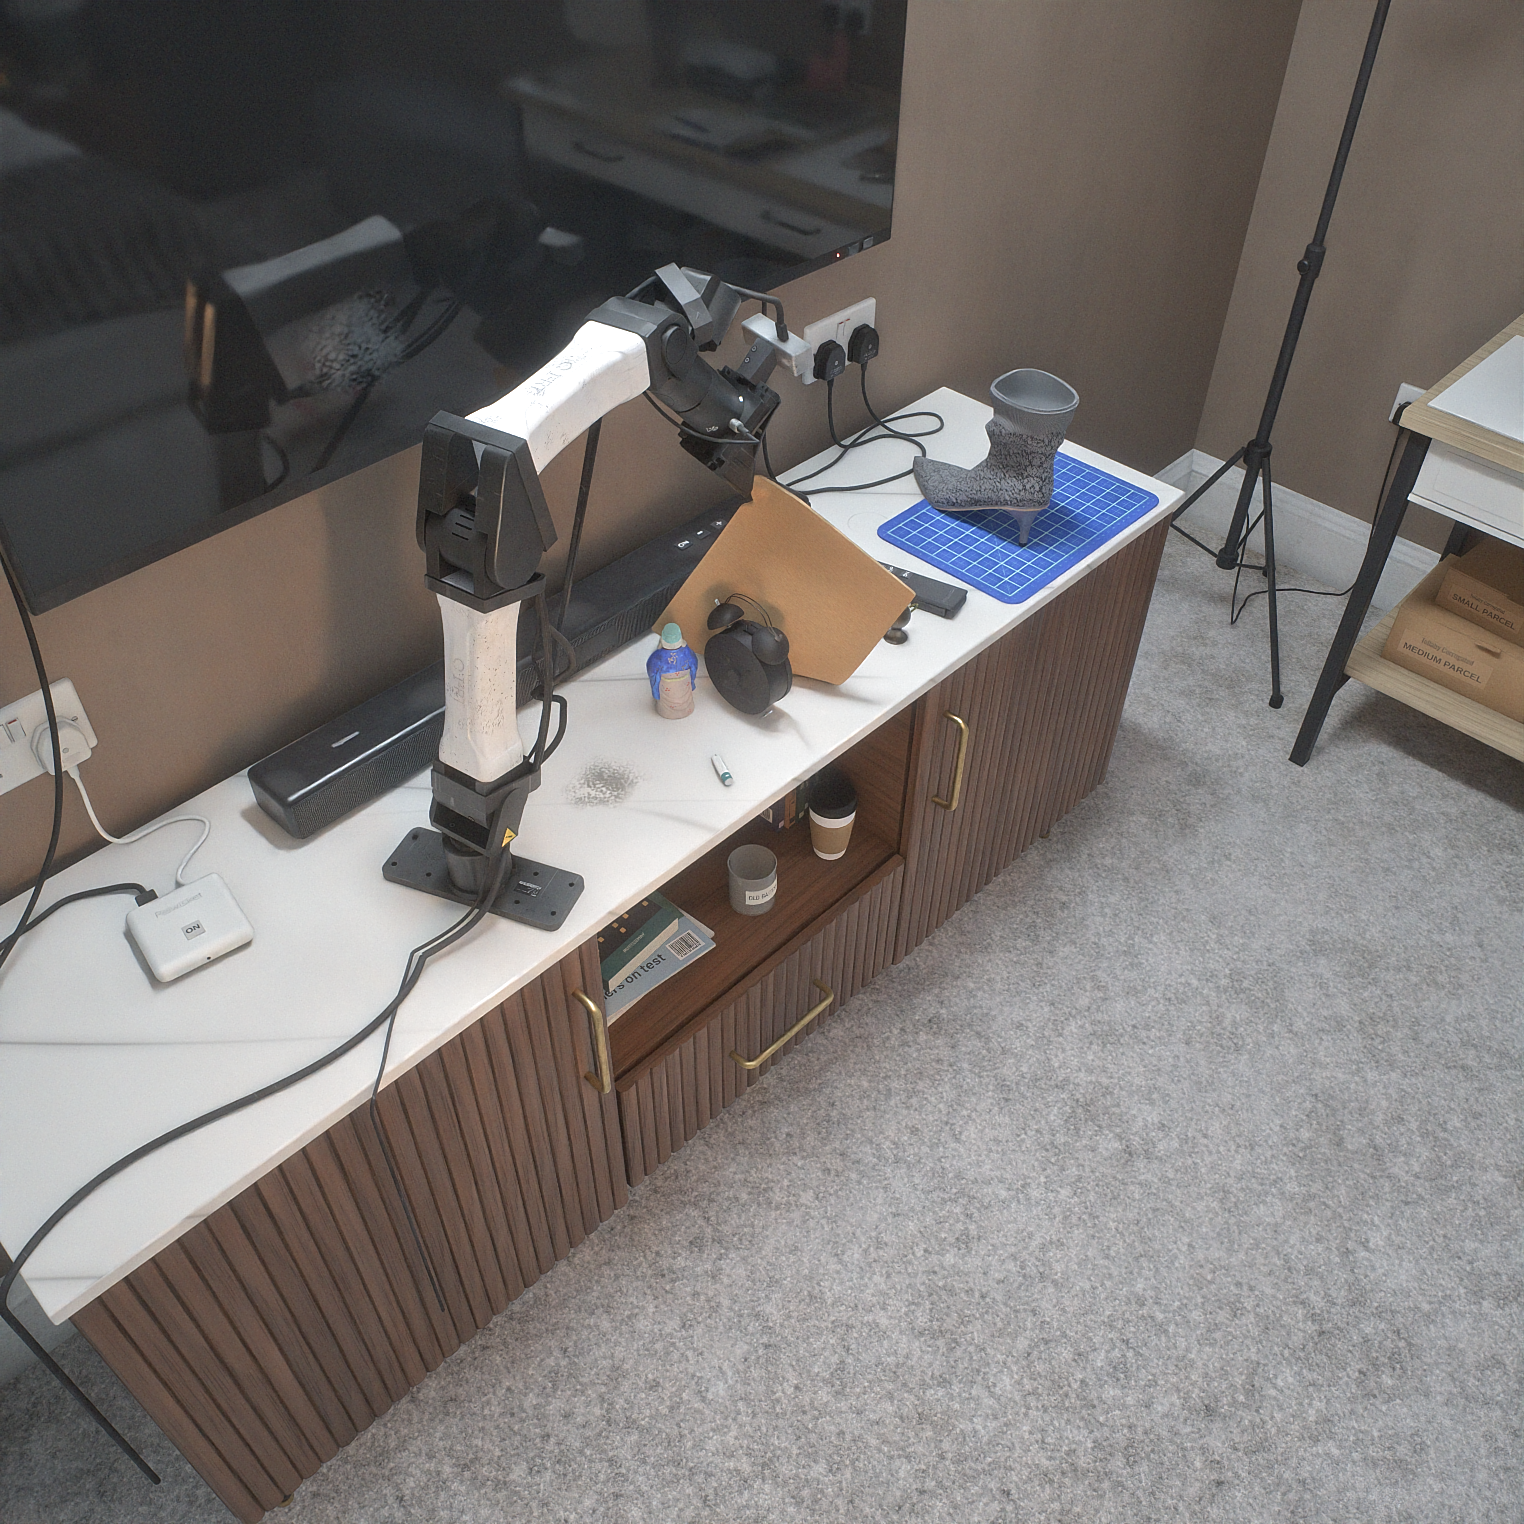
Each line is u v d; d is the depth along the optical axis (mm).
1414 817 2429
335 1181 1212
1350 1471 1601
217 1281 1155
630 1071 1566
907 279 1947
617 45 1237
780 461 1940
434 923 1304
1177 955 2193
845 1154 1923
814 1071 2026
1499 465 1984
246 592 1381
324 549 1427
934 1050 2055
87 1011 1222
